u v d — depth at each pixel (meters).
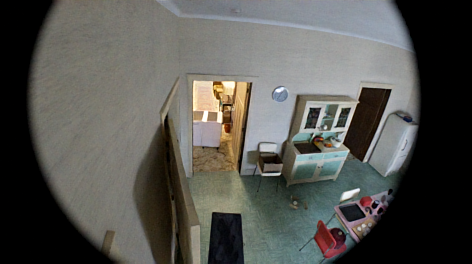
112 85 0.600
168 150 3.358
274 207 2.940
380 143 3.799
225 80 2.837
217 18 2.490
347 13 1.256
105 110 0.552
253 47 2.720
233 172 3.716
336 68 3.046
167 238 1.601
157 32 1.246
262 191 3.274
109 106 0.580
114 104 0.618
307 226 2.584
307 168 3.261
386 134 3.651
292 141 3.470
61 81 0.343
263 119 3.232
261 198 3.118
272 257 2.131
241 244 2.310
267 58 2.814
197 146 4.492
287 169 3.391
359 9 1.039
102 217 0.487
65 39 0.346
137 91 0.869
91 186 0.450
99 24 0.488
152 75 1.154
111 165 0.584
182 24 2.465
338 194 3.203
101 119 0.526
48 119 0.303
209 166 3.840
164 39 1.513
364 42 2.929
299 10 1.466
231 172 3.713
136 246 0.750
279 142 3.484
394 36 1.995
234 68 2.804
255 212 2.835
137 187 0.848
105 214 0.509
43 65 0.283
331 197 3.139
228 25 2.553
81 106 0.422
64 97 0.355
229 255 2.152
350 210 2.068
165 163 1.597
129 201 0.730
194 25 2.492
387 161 3.543
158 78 1.331
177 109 2.581
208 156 4.155
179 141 2.812
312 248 2.223
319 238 1.977
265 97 3.070
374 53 3.040
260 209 2.895
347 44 2.902
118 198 0.622
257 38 2.677
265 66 2.860
